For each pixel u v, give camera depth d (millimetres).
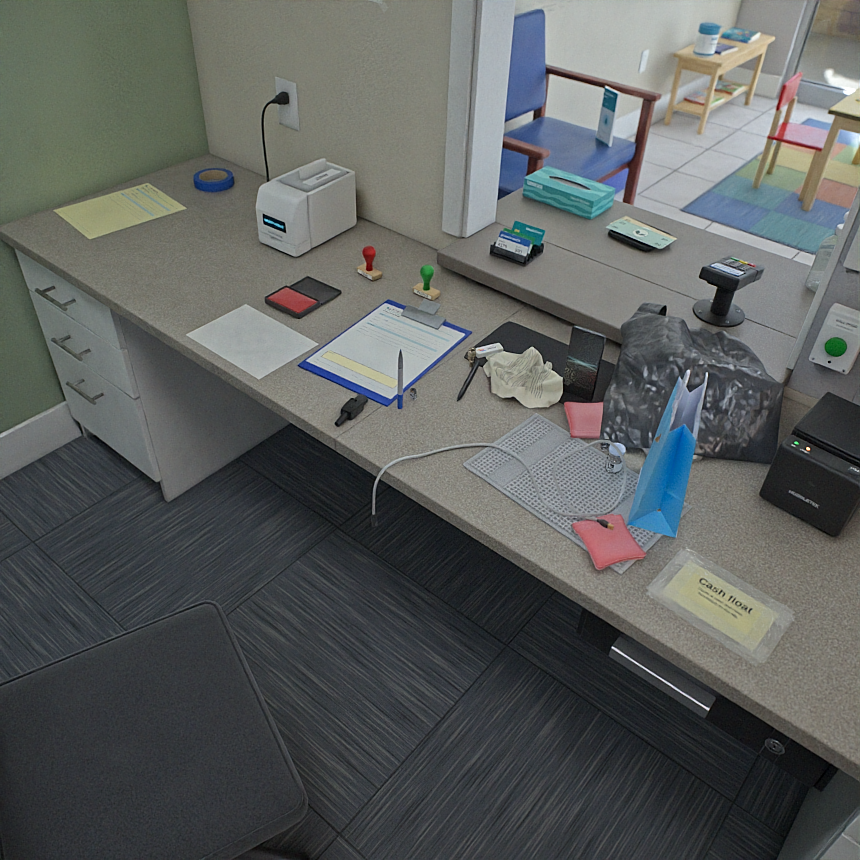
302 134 2150
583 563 1246
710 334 1626
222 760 1274
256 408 2454
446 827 1646
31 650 1939
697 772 1750
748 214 3924
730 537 1297
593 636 1272
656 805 1693
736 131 4823
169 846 1171
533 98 3485
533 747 1784
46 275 2038
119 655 1405
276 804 1226
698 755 1780
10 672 1892
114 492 2355
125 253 1964
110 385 2123
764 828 1662
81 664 1396
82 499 2330
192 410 2241
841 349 1420
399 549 2217
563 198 2067
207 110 2372
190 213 2141
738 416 1432
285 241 1953
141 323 1755
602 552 1241
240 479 2412
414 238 2065
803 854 1326
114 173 2250
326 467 2463
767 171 4312
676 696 1168
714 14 4932
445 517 1346
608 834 1644
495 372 1579
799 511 1317
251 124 2270
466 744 1785
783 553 1274
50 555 2167
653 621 1166
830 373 1510
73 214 2114
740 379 1444
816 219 3901
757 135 4780
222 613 1501
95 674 1375
